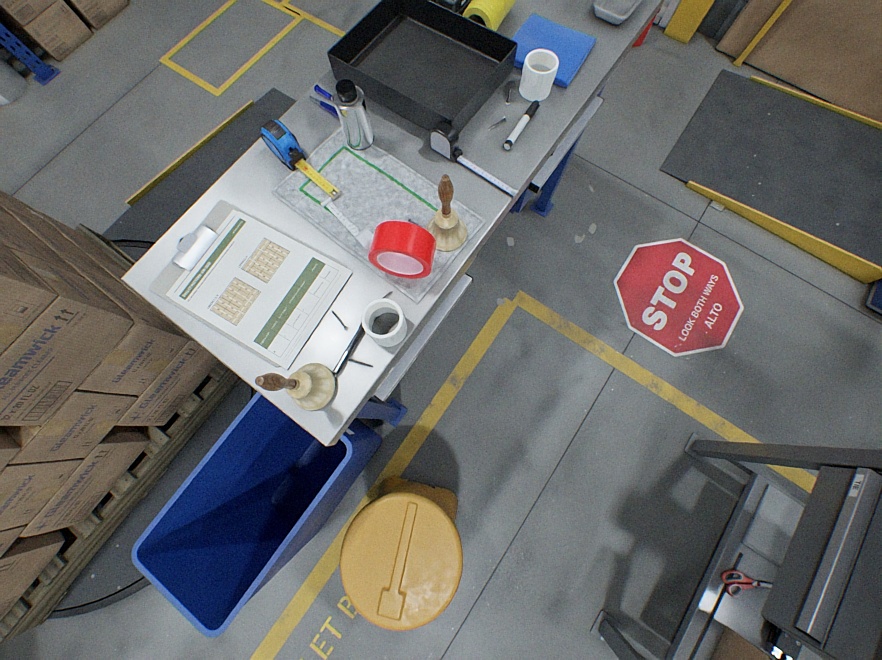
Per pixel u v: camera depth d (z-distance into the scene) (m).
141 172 1.823
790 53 1.787
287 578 1.320
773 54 1.829
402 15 0.835
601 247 1.652
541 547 1.330
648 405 1.459
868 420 1.422
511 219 1.701
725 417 1.439
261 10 2.122
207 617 0.780
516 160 0.722
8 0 1.761
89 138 1.892
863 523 0.739
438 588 0.958
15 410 0.790
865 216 1.592
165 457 1.299
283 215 0.700
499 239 1.674
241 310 0.644
